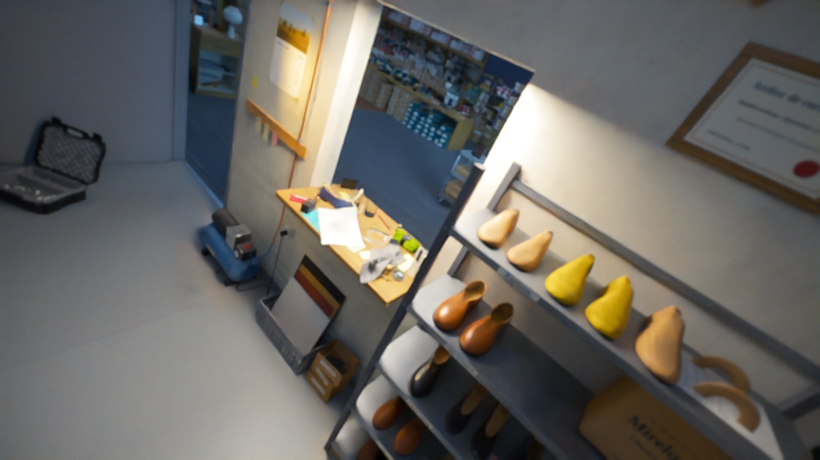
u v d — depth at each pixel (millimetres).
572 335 1145
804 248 776
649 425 834
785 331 822
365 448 1588
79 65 2329
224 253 2213
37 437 1326
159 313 1931
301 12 1649
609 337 805
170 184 2904
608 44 925
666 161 898
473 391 1290
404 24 14285
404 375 1297
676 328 812
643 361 760
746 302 856
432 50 14092
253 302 2248
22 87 2199
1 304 1653
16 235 1975
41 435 1335
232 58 4907
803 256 779
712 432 675
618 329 798
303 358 1865
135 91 2644
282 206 2104
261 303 2036
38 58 2173
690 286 912
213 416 1621
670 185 903
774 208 793
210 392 1701
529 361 1136
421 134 8053
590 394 1122
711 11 792
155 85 2714
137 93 2660
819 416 815
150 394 1592
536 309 1207
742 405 713
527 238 1127
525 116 1098
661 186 916
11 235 1962
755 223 817
